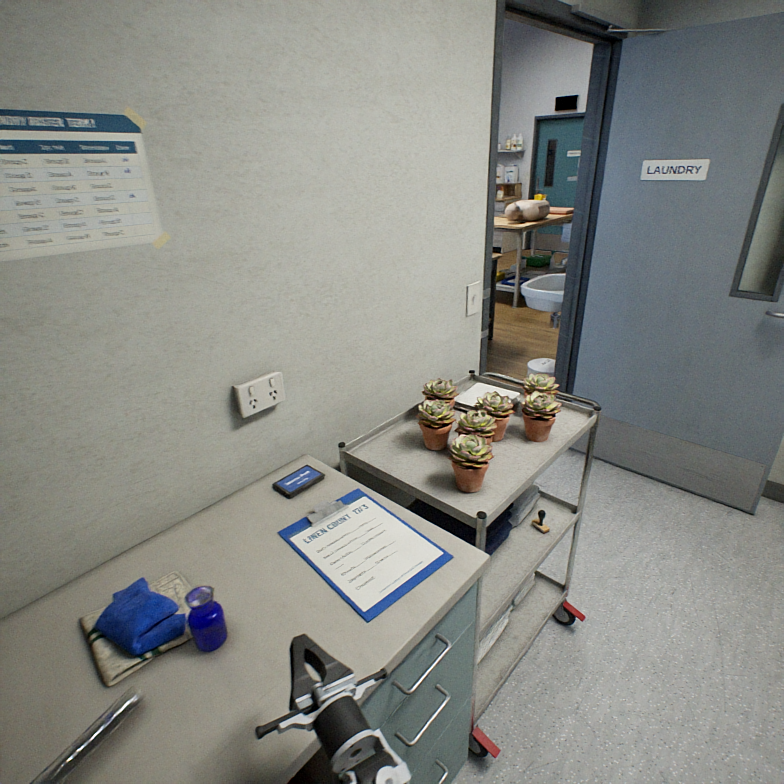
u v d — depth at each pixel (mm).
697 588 2008
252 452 1235
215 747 694
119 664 794
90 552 997
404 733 993
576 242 2536
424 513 1452
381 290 1422
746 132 1905
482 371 1984
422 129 1365
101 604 926
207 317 1045
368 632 852
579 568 2124
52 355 851
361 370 1452
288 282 1174
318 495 1200
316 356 1305
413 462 1330
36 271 802
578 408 1540
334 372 1372
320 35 1059
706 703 1596
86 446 935
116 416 961
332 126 1145
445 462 1324
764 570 2079
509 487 1217
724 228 2059
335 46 1094
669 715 1567
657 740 1502
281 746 692
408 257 1469
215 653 826
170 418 1046
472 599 1066
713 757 1456
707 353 2268
